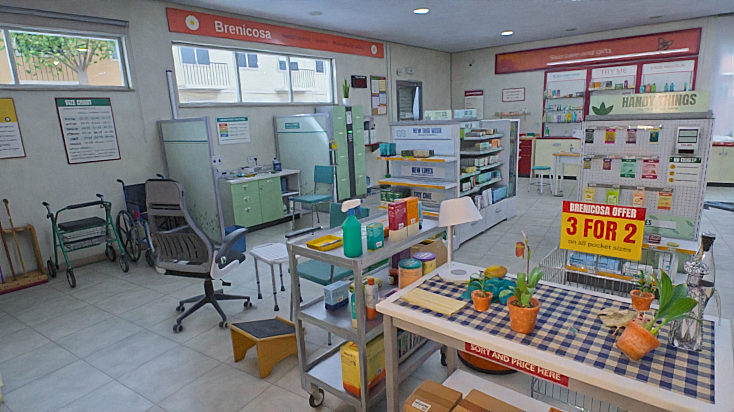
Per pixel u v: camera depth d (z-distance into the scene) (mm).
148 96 4850
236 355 2554
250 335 2367
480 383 2000
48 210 3910
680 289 1186
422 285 1762
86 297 3652
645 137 3179
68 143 4275
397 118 8743
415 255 2264
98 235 4353
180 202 2687
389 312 1566
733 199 6223
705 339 1252
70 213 4372
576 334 1321
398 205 1911
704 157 2967
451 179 4382
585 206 1695
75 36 4301
